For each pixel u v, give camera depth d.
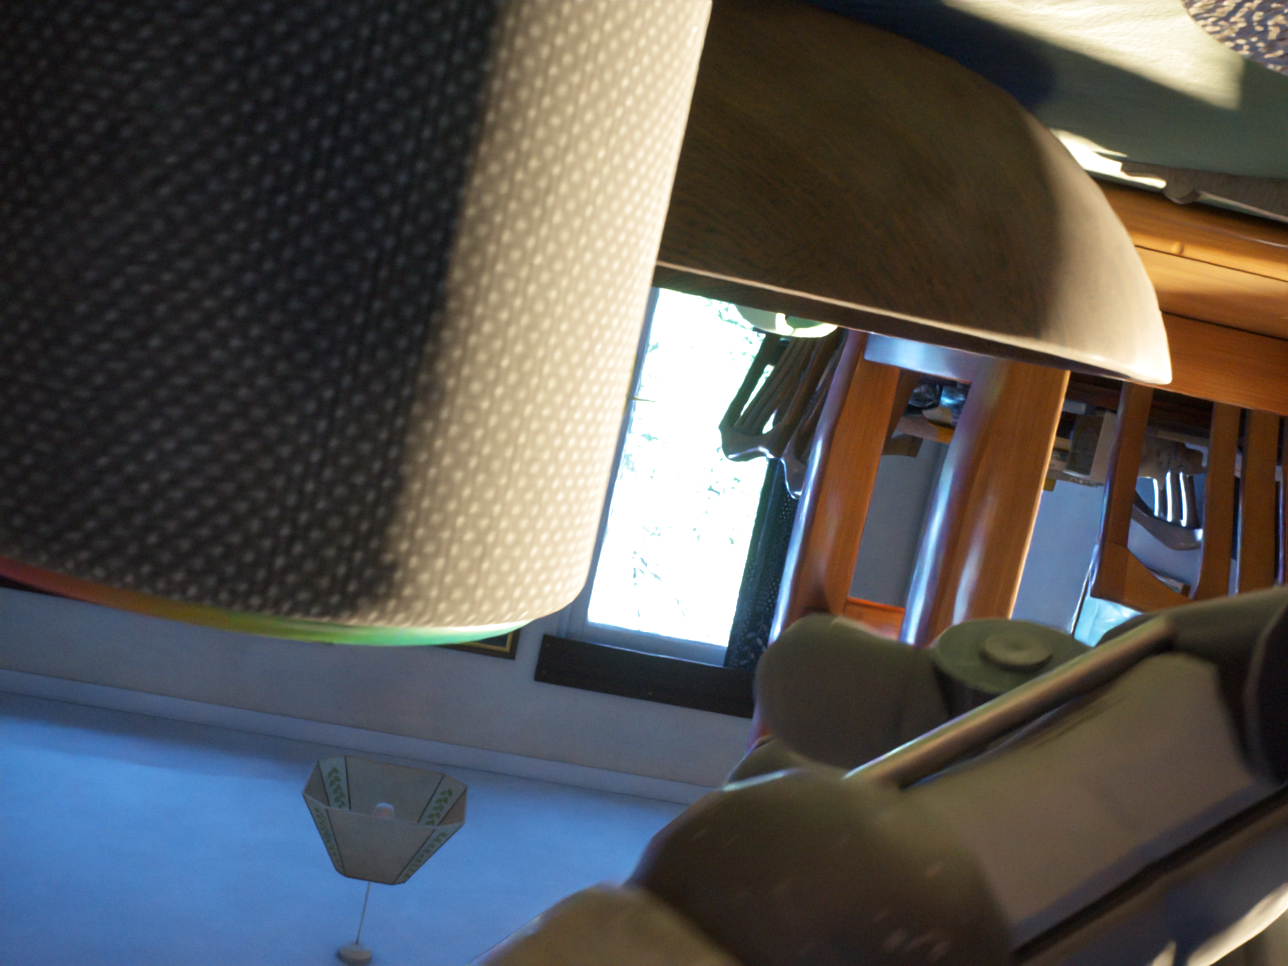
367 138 0.164
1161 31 0.312
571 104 0.176
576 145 0.178
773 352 3.620
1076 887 0.077
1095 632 4.108
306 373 0.166
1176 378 0.812
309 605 0.171
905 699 0.131
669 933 0.070
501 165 0.171
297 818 4.619
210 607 0.173
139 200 0.162
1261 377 0.816
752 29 0.303
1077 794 0.081
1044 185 0.313
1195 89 0.358
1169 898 0.078
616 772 5.578
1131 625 0.098
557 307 0.182
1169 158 0.456
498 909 4.277
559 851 4.826
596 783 5.539
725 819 0.076
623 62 0.181
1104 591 1.998
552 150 0.175
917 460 5.568
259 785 4.823
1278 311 0.665
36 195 0.165
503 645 5.421
